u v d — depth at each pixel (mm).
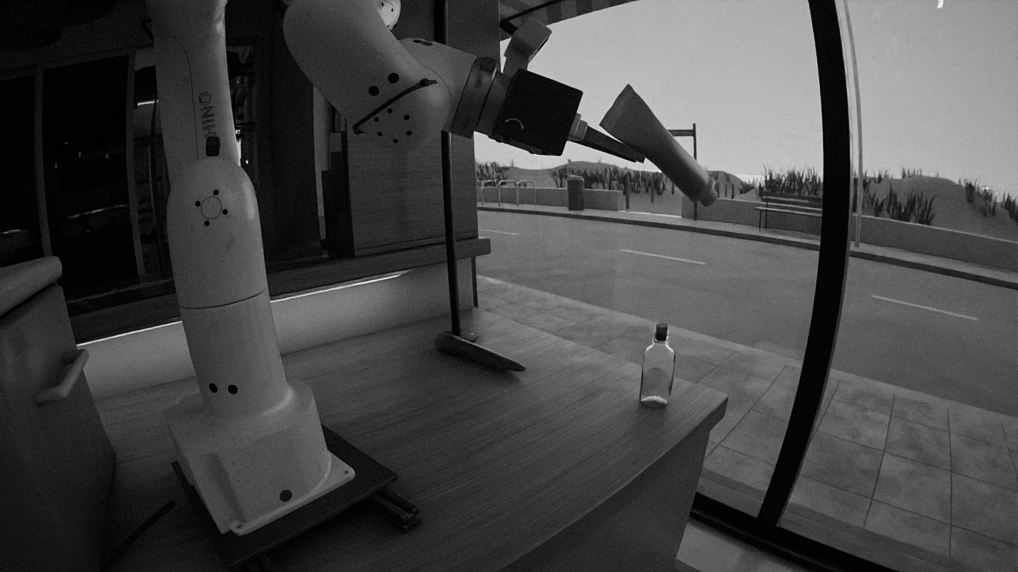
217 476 260
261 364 304
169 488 328
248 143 3713
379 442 456
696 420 465
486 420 502
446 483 389
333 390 573
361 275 695
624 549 441
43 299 248
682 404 504
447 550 303
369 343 744
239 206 275
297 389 362
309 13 256
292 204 2650
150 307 481
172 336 561
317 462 334
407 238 759
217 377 281
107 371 486
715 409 487
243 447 270
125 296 499
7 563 125
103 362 481
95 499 248
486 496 370
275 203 3140
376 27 277
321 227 2190
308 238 2414
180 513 298
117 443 379
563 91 345
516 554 298
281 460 297
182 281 263
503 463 420
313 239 2323
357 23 268
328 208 808
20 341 189
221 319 276
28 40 854
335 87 300
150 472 344
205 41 304
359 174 682
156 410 473
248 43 3086
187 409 309
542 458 425
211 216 257
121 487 307
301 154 2314
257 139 2941
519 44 350
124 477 324
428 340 754
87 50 1832
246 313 290
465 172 809
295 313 699
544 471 404
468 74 350
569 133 356
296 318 702
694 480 534
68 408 256
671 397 524
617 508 376
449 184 689
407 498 366
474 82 350
